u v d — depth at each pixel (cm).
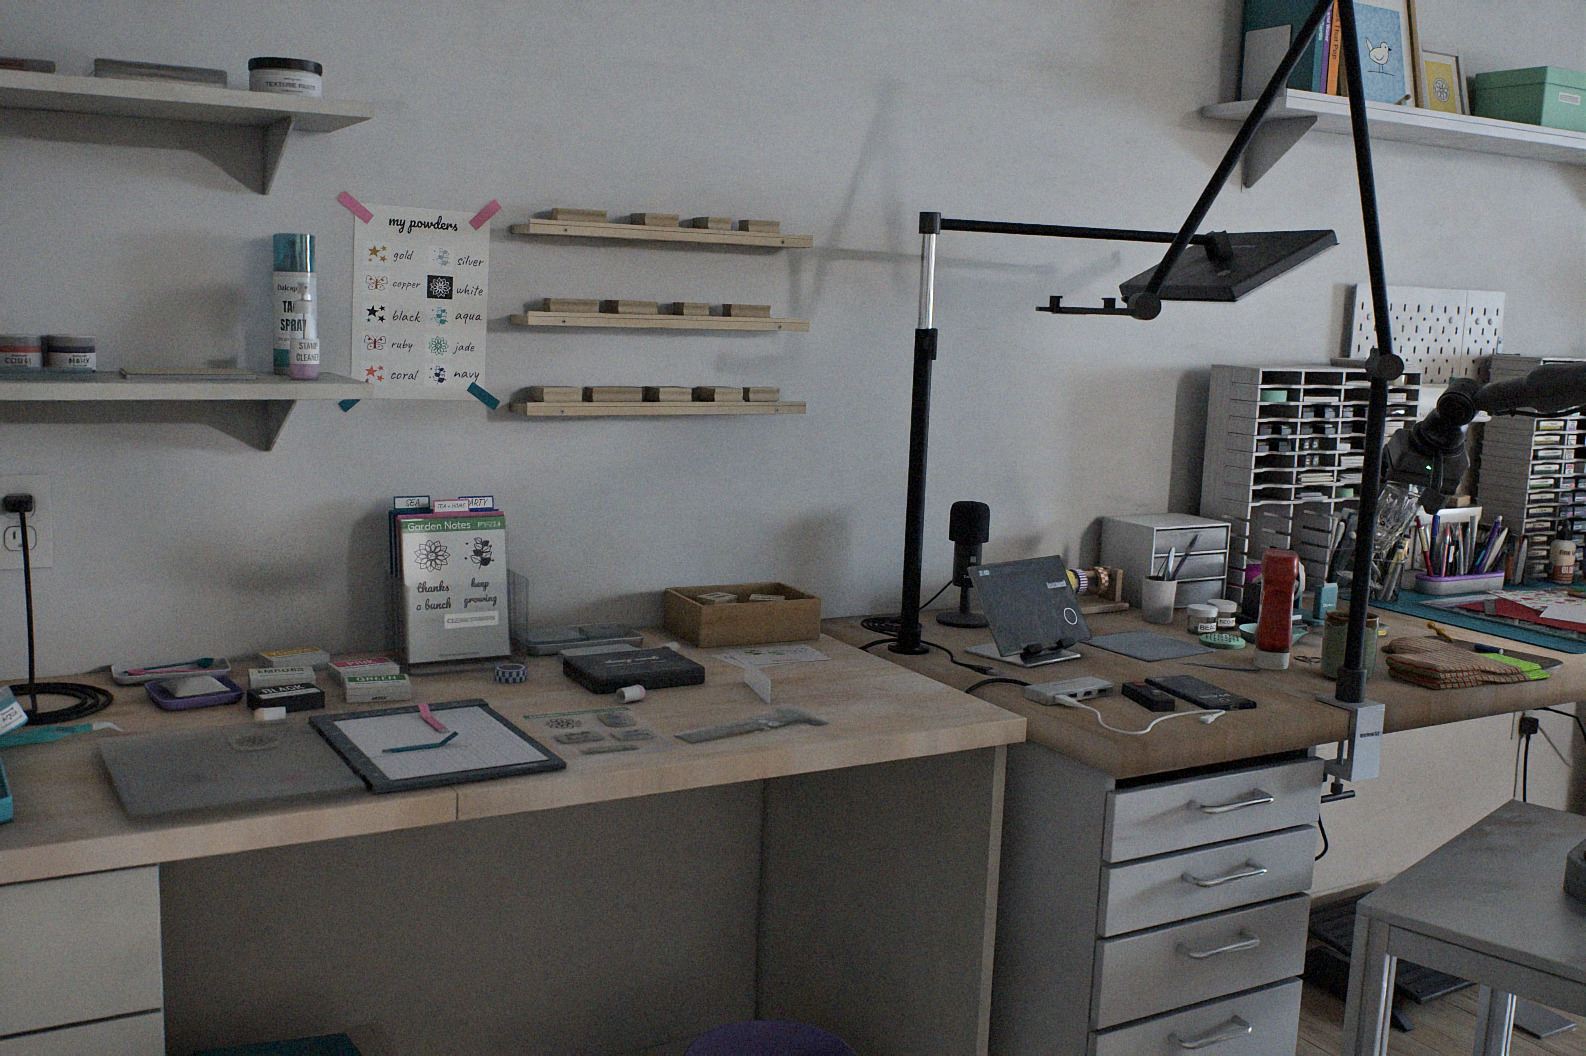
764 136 219.3
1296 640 229.9
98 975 133.4
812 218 225.2
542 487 210.6
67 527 181.5
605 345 212.1
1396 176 285.4
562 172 205.2
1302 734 188.4
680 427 219.7
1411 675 207.7
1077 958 183.5
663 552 221.3
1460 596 273.5
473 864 214.0
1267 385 254.9
